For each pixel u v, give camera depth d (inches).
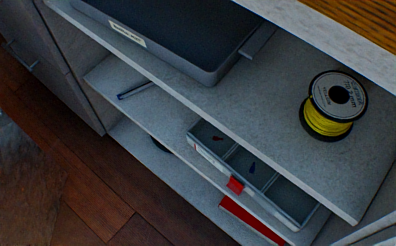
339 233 16.54
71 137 43.69
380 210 12.29
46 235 36.18
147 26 19.81
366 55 7.22
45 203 35.80
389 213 10.98
